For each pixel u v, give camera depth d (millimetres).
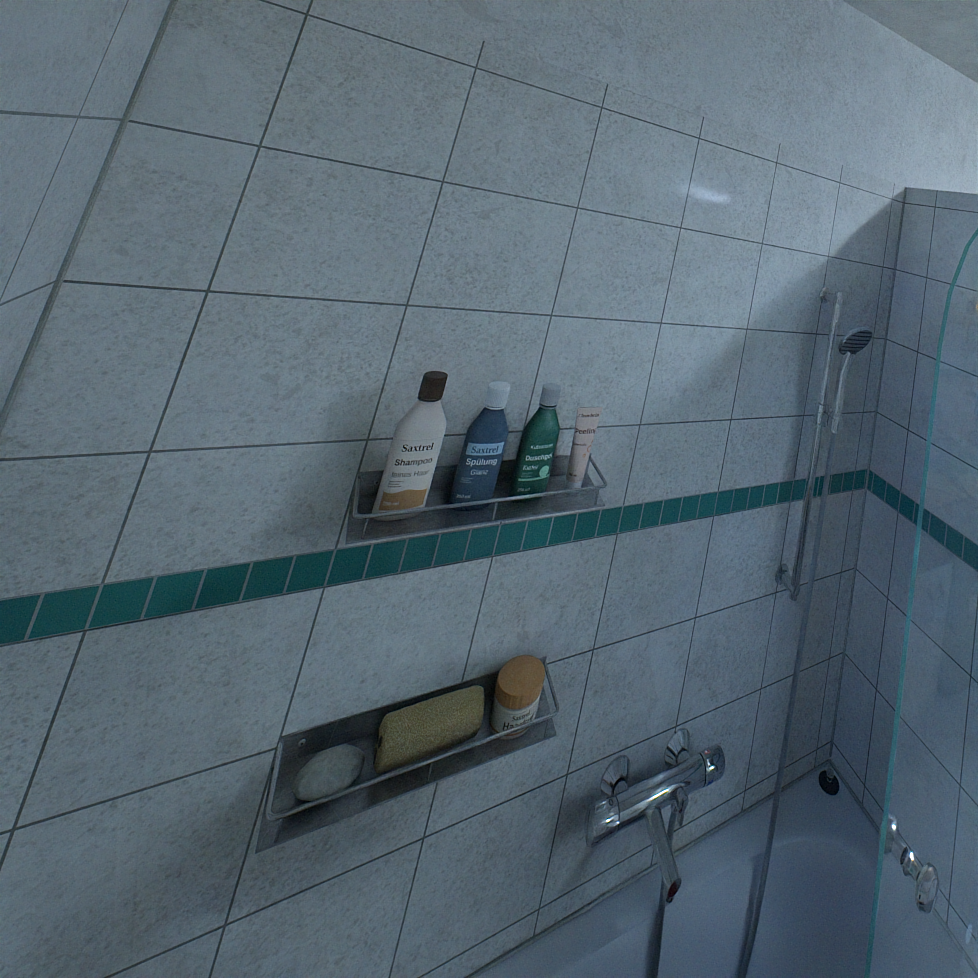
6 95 483
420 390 835
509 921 942
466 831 907
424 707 827
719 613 1224
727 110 1294
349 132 842
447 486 903
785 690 1333
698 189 1227
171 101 727
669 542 1153
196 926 715
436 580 893
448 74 928
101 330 683
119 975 674
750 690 1269
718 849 1159
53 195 601
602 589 1061
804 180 1429
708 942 1091
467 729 840
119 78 661
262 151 780
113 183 693
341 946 804
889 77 1675
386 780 777
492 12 982
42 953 639
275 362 781
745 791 1251
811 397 1418
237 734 744
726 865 1136
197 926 716
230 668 742
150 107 715
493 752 845
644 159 1148
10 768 630
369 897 826
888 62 1674
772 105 1381
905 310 1578
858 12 1596
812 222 1442
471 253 941
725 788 1218
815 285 1441
